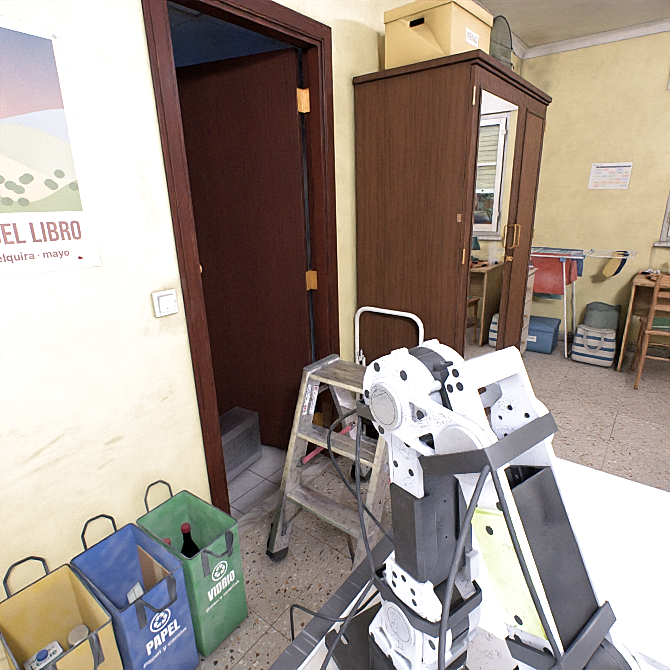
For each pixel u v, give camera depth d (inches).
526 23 124.81
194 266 58.59
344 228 85.02
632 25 128.52
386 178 80.29
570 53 141.57
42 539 49.27
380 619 17.84
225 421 90.49
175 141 53.45
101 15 45.24
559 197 154.27
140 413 56.45
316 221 80.73
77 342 48.75
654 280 126.76
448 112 70.46
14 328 43.70
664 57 128.20
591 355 141.34
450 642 15.74
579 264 150.01
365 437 82.77
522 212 99.29
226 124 80.75
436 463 12.78
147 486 59.12
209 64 78.52
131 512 57.82
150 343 55.93
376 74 75.47
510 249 97.11
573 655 10.91
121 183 49.69
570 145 148.18
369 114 79.01
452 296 78.44
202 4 54.57
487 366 12.38
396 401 13.90
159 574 53.74
